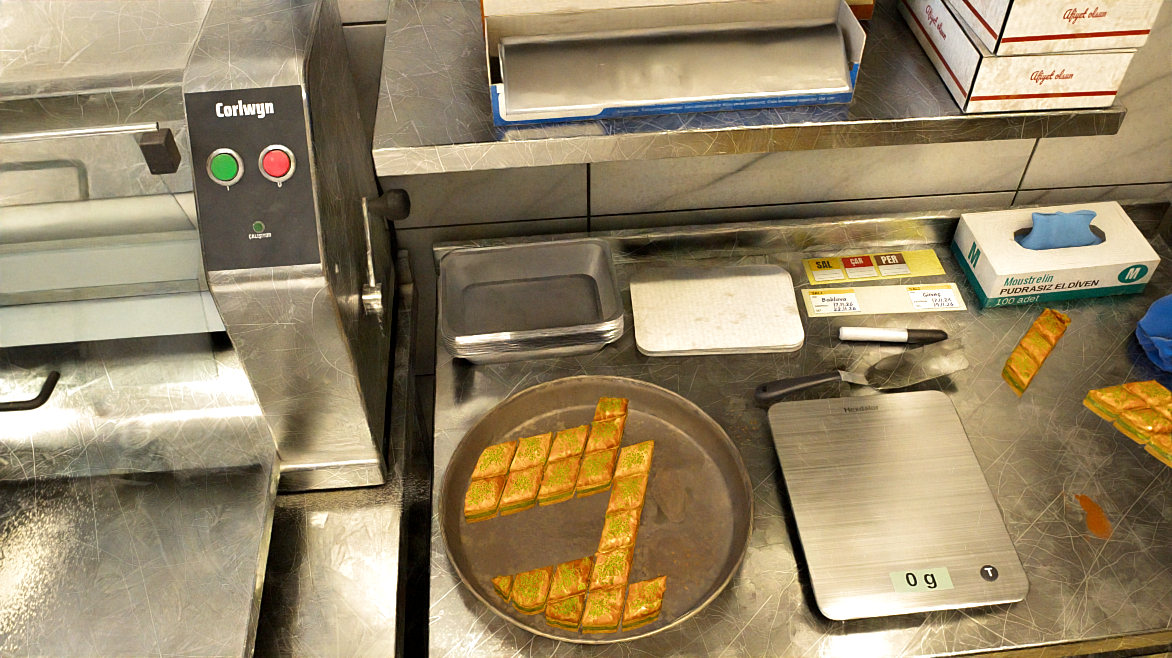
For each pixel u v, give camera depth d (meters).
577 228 1.277
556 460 1.034
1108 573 0.957
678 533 0.998
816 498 0.998
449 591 0.957
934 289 1.239
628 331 1.197
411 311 1.241
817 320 1.206
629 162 1.202
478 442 1.057
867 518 0.980
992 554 0.949
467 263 1.194
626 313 1.218
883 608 0.911
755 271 1.246
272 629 0.940
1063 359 1.156
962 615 0.930
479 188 1.212
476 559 0.980
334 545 1.005
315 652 0.923
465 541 0.994
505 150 0.809
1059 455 1.059
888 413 1.073
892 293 1.236
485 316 1.166
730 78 0.796
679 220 1.281
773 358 1.163
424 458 1.489
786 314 1.193
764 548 0.985
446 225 1.256
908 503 0.992
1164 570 0.957
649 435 1.085
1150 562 0.964
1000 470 1.046
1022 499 1.020
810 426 1.062
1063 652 0.925
